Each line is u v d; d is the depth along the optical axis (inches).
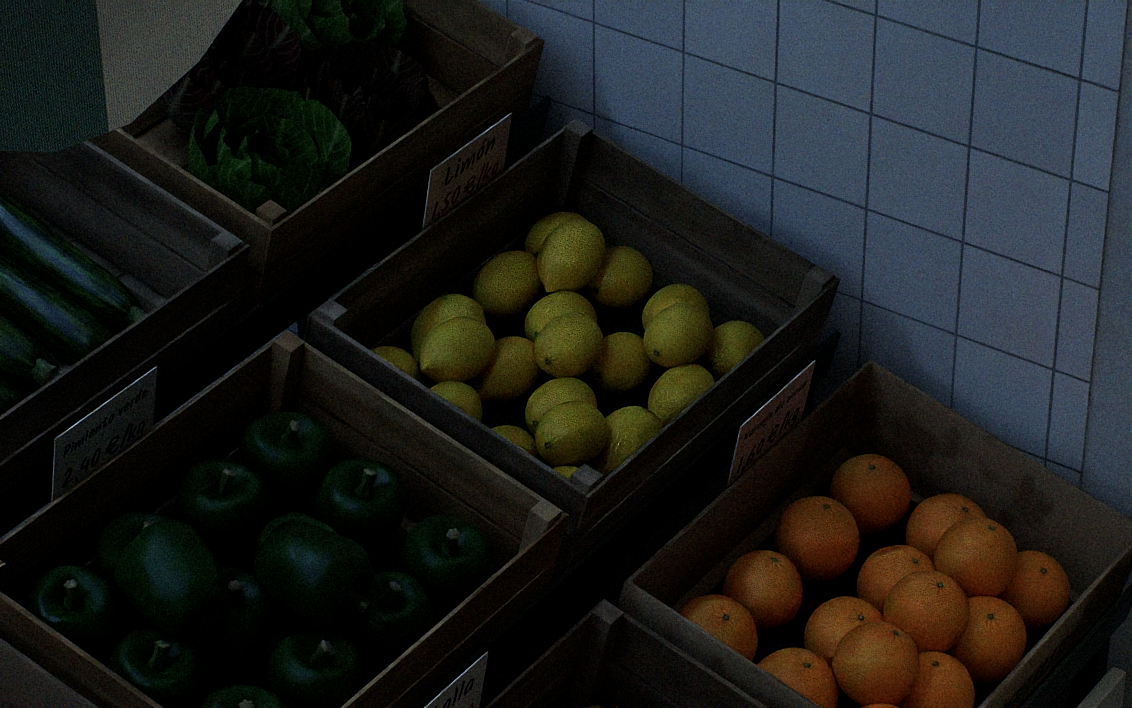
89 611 103.94
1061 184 115.35
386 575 107.28
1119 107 112.58
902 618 113.61
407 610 106.20
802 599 117.91
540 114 125.87
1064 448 120.99
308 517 108.51
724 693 108.60
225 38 121.39
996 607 115.42
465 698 104.36
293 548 104.35
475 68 125.67
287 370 112.39
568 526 111.13
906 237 120.54
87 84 29.66
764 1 119.11
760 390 119.55
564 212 123.82
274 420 111.48
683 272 124.48
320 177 116.10
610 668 111.29
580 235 120.73
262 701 102.47
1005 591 117.69
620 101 125.48
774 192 123.19
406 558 108.93
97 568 109.42
